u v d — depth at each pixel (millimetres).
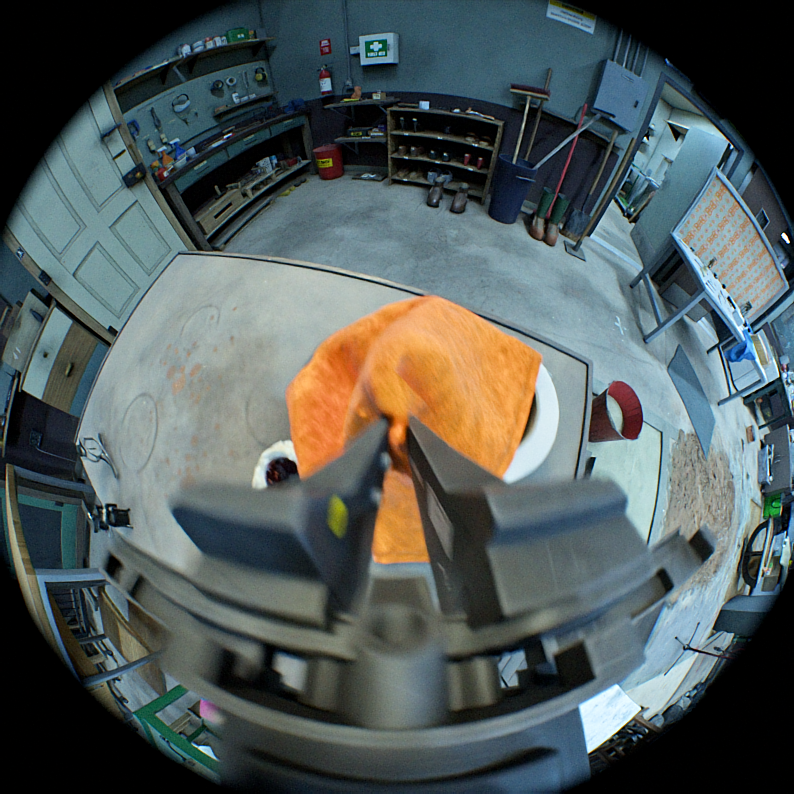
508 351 163
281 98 1124
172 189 820
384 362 93
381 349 99
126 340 251
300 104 1132
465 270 1406
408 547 165
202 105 584
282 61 637
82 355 657
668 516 833
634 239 1814
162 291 283
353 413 126
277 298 258
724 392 1136
